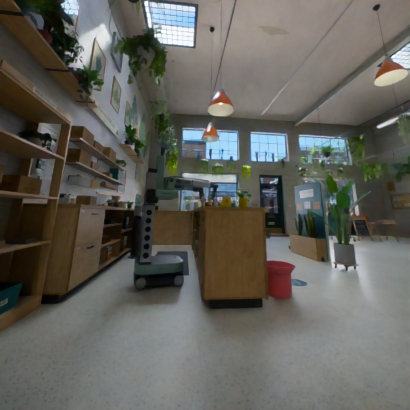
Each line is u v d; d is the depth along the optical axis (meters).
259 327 1.547
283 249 5.035
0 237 1.844
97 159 3.774
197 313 1.746
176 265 2.402
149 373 1.086
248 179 9.223
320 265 3.494
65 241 1.972
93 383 1.017
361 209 9.030
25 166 2.030
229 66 6.402
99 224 2.551
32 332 1.432
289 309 1.850
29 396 0.940
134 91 6.150
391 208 9.374
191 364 1.156
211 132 4.323
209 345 1.326
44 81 2.321
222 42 5.504
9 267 1.843
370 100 8.134
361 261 3.859
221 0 4.419
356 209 9.594
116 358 1.193
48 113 1.920
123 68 5.050
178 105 8.776
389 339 1.425
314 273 3.008
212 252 1.907
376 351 1.296
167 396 0.952
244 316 1.709
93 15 3.407
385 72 3.989
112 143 4.514
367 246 5.784
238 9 4.608
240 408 0.900
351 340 1.406
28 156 1.984
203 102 8.502
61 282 1.896
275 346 1.327
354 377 1.084
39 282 1.836
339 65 6.270
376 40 5.355
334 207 3.572
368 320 1.680
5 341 1.329
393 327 1.580
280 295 2.084
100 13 3.663
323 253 3.831
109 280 2.542
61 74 2.407
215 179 9.229
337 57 5.954
